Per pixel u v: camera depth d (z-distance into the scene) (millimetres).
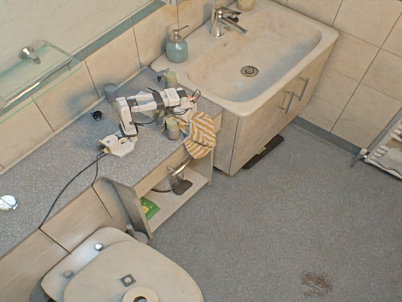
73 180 1475
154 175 1573
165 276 1702
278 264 2183
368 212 2320
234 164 2014
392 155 2100
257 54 1917
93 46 1399
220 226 2274
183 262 2182
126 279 1678
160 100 1341
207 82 1835
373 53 1813
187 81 1672
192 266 2173
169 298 1662
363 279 2152
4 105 1093
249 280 2144
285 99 1896
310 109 2374
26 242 1448
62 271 1755
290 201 2345
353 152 2474
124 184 1471
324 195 2364
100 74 1528
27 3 1104
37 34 1198
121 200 1819
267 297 2106
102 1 1298
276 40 1943
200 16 1764
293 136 2539
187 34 1784
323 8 1771
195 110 1572
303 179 2408
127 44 1526
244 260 2190
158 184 2148
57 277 1743
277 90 1661
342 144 2472
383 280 2151
